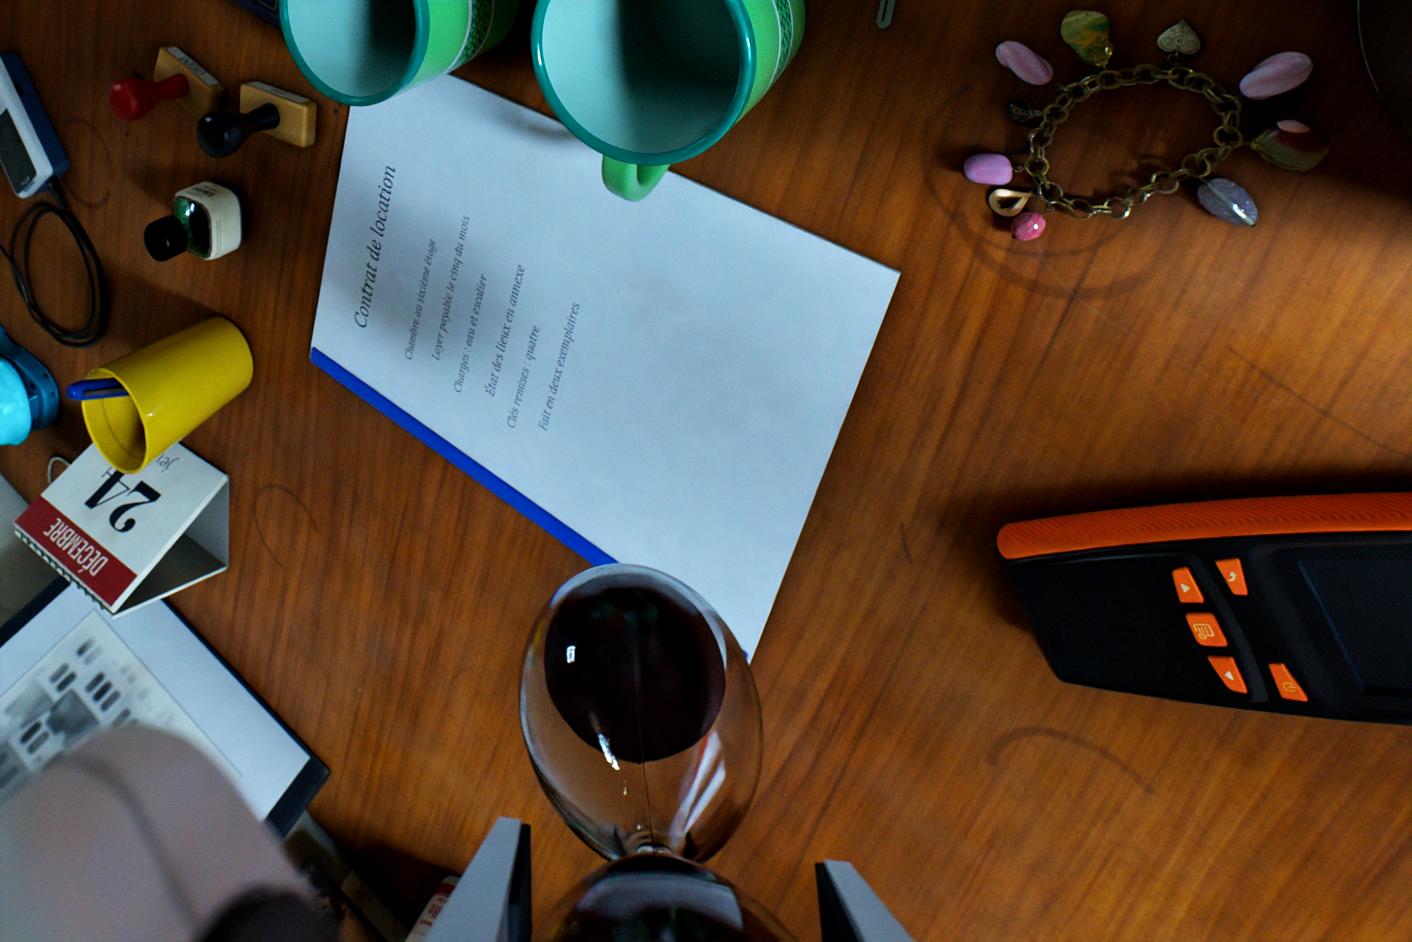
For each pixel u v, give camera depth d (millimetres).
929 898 442
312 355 640
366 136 583
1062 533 372
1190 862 375
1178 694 348
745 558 470
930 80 390
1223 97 330
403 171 569
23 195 800
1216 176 339
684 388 476
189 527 768
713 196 452
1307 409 333
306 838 725
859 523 436
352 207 599
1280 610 327
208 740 715
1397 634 312
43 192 832
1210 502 349
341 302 618
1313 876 352
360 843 696
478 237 542
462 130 537
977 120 382
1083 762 394
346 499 649
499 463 557
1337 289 324
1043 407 383
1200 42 336
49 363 870
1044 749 402
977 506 404
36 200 841
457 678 610
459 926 157
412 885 668
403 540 621
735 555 473
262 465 700
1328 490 333
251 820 55
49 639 771
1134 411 364
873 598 437
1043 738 402
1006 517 398
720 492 473
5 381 843
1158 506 359
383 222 585
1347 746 340
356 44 489
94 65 755
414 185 565
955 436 405
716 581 482
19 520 719
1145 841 384
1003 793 415
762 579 466
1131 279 359
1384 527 309
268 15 604
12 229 875
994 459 397
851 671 449
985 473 400
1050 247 373
